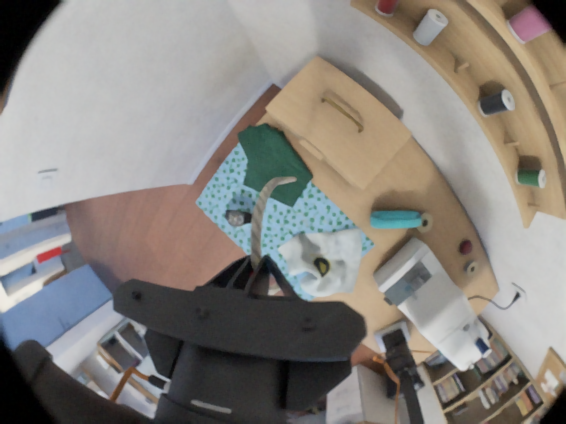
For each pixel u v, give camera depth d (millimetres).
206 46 507
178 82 560
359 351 1525
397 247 533
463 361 288
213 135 1116
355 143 373
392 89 366
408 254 473
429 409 955
